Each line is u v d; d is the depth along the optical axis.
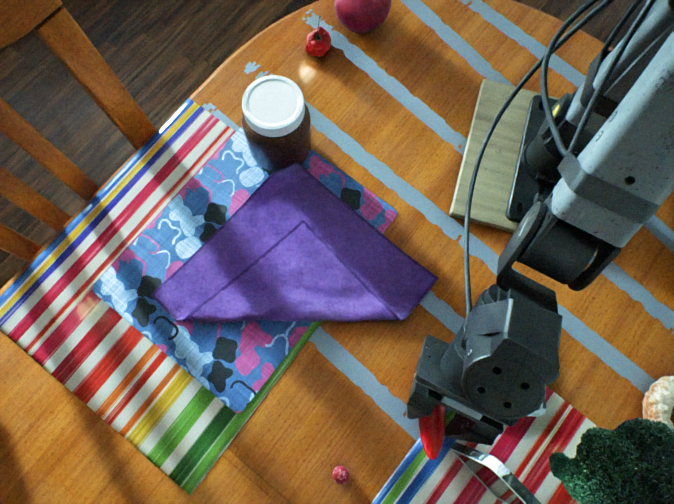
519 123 0.673
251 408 0.582
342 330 0.608
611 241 0.362
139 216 0.645
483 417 0.471
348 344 0.604
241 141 0.673
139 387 0.587
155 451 0.569
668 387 0.568
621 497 0.424
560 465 0.471
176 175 0.661
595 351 0.604
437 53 0.716
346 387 0.590
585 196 0.353
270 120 0.559
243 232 0.636
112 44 1.588
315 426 0.578
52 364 0.594
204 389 0.587
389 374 0.595
